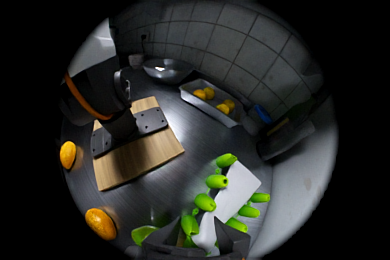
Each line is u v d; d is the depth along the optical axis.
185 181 0.139
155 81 0.289
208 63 0.321
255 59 0.203
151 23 0.210
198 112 0.257
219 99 0.344
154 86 0.279
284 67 0.146
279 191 0.133
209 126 0.237
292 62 0.108
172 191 0.122
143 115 0.167
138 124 0.152
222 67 0.304
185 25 0.203
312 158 0.076
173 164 0.152
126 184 0.099
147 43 0.346
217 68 0.319
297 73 0.118
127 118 0.107
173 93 0.281
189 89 0.298
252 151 0.233
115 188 0.085
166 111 0.223
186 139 0.192
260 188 0.162
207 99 0.314
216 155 0.190
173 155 0.150
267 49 0.145
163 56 0.392
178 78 0.275
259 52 0.173
